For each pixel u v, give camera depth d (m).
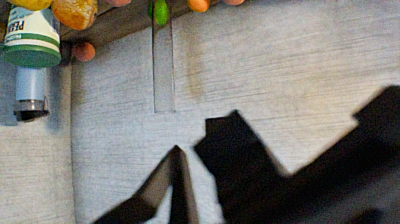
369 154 0.054
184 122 0.694
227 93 0.634
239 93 0.618
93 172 0.880
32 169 0.815
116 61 0.848
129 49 0.819
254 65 0.602
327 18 0.520
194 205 0.137
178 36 0.721
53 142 0.895
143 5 0.636
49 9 0.553
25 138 0.807
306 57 0.542
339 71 0.505
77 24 0.529
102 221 0.097
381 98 0.056
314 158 0.060
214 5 0.667
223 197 0.071
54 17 0.567
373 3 0.471
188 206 0.132
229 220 0.065
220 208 0.070
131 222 0.096
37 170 0.830
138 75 0.791
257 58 0.599
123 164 0.804
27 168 0.801
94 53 0.841
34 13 0.525
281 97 0.566
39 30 0.528
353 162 0.058
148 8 0.596
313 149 0.525
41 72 0.680
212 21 0.667
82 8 0.504
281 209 0.058
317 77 0.528
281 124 0.563
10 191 0.741
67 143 0.943
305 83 0.541
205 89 0.667
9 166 0.750
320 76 0.525
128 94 0.808
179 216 0.130
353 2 0.492
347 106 0.494
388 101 0.054
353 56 0.491
